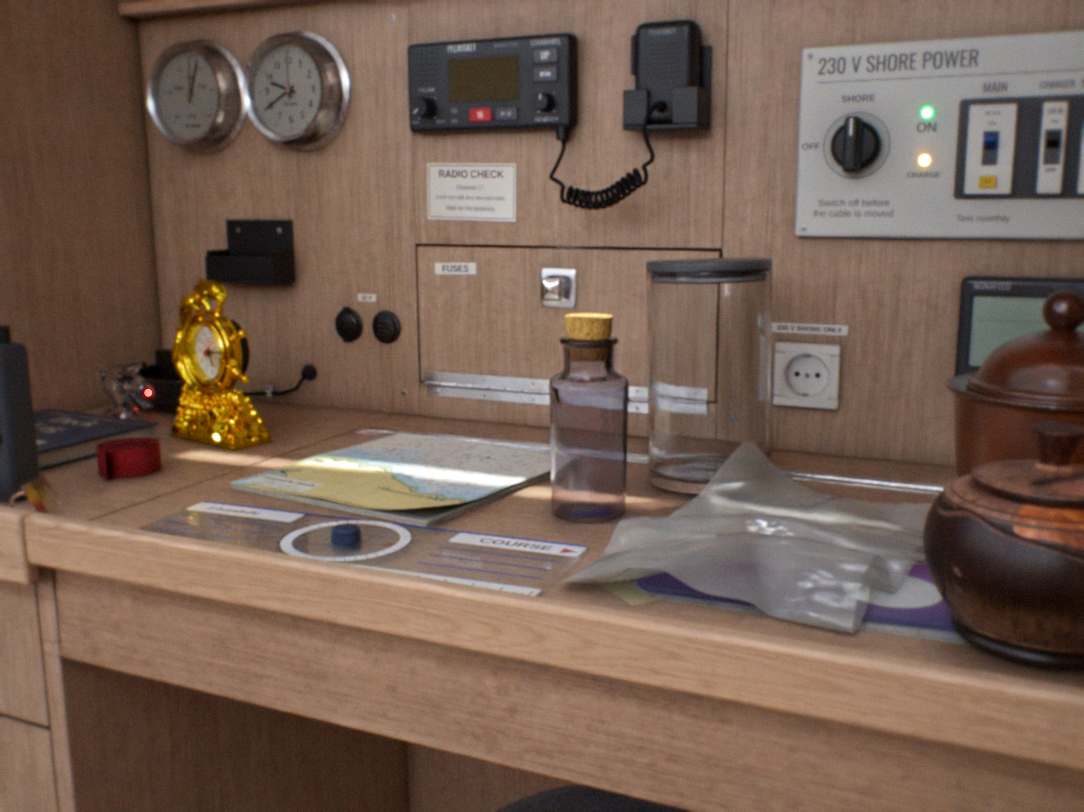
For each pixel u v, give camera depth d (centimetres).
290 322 126.0
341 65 116.4
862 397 99.3
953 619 60.4
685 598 66.0
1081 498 53.9
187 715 95.5
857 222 95.8
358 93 116.6
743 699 55.6
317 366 125.4
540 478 93.6
